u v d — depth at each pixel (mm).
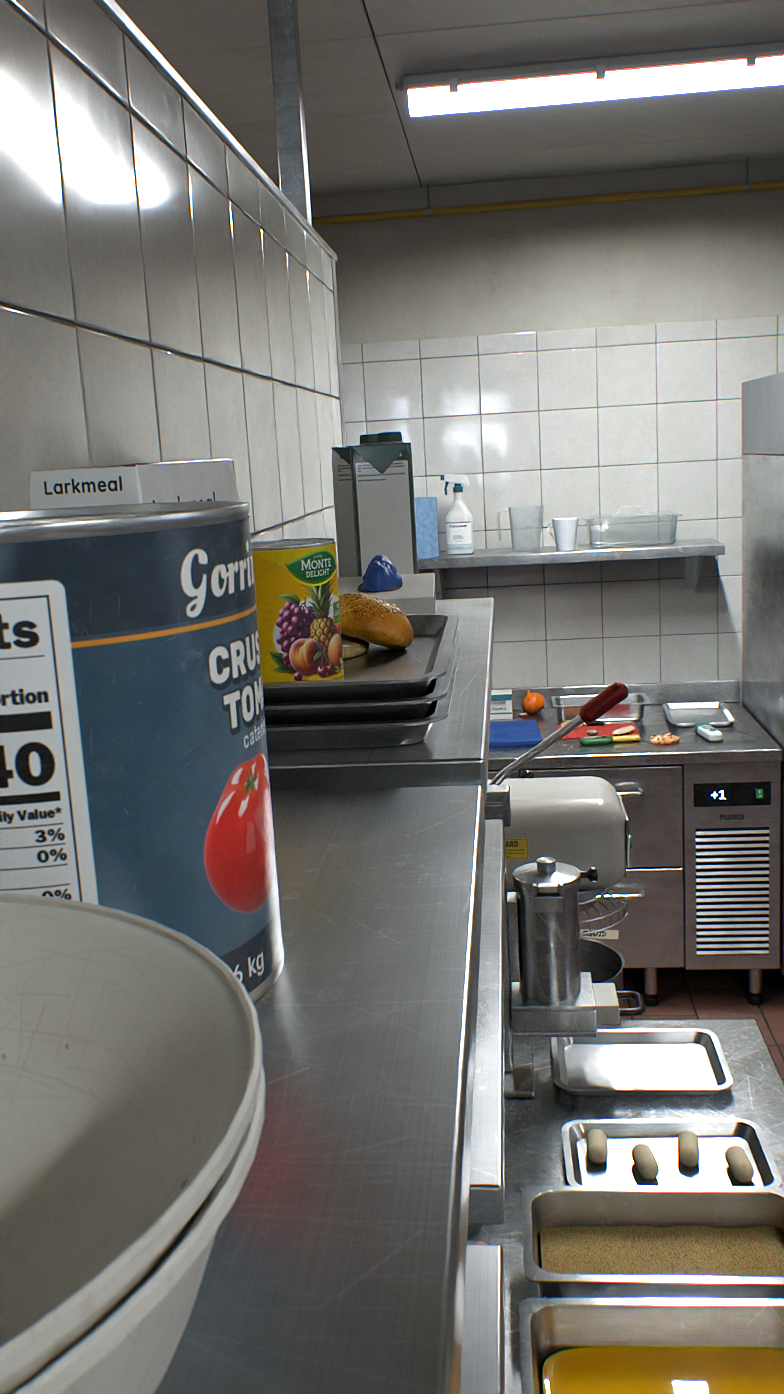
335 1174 336
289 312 1891
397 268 4244
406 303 4264
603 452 4298
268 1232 313
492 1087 962
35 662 379
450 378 4299
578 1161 1646
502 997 1121
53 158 897
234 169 1525
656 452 4281
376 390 4332
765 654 3960
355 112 3218
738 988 4097
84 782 389
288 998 447
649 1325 1280
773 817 3783
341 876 573
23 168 839
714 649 4395
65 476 550
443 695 809
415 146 3618
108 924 311
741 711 4252
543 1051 1959
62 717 384
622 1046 1952
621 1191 1476
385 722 802
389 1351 269
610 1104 1792
